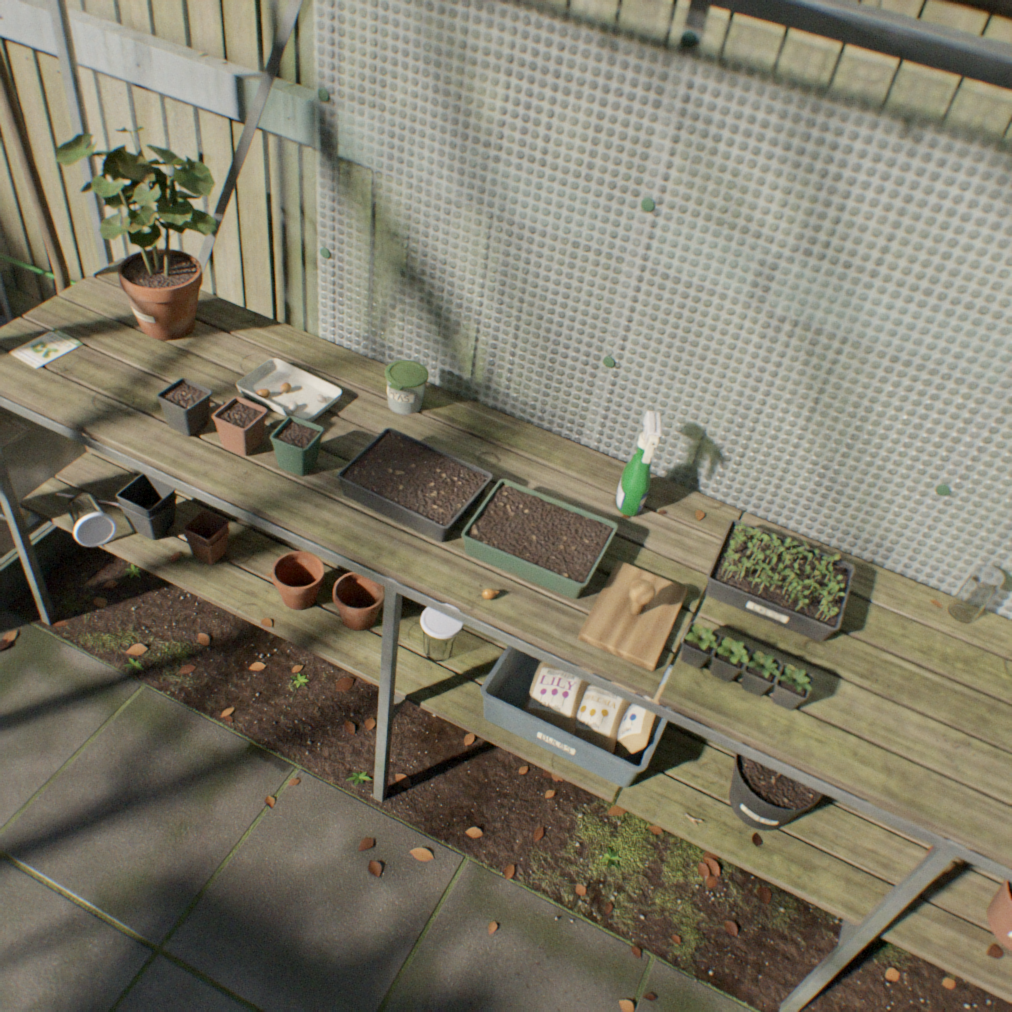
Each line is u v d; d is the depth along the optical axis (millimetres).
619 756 1895
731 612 1661
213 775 2184
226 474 1746
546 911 2058
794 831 1868
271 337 2053
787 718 1518
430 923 2012
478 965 1963
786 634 1641
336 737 2292
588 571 1625
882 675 1604
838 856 1847
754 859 1817
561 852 2157
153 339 1998
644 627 1593
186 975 1882
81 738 2208
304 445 1726
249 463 1774
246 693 2343
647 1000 1955
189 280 1938
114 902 1961
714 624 1637
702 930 2072
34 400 1822
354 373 2001
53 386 1857
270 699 2341
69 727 2224
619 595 1636
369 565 1651
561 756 1912
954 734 1536
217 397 1893
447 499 1706
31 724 2217
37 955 1873
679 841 2209
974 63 1255
